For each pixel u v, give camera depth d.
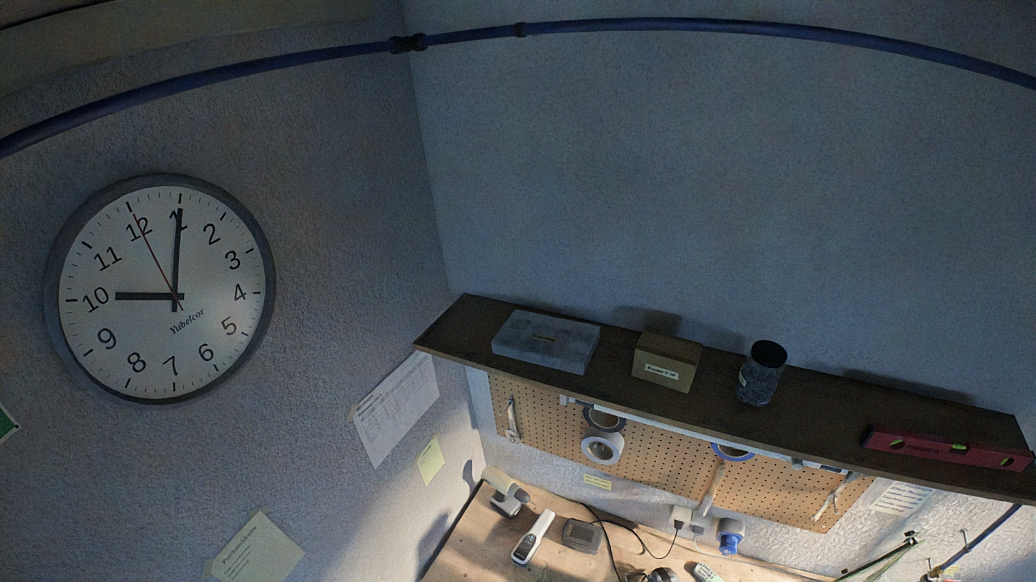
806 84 0.521
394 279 0.919
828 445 0.615
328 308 0.760
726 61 0.559
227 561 0.607
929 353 0.621
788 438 0.641
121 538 0.433
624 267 0.851
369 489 0.971
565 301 0.973
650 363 0.762
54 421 0.352
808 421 0.663
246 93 0.516
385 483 1.029
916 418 0.622
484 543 1.360
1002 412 0.579
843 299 0.664
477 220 0.958
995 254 0.479
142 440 0.466
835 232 0.614
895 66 0.441
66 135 0.320
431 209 0.987
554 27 0.585
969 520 0.730
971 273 0.516
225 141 0.509
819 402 0.695
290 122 0.597
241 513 0.635
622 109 0.677
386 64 0.746
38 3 0.208
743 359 0.815
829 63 0.488
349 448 0.882
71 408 0.372
